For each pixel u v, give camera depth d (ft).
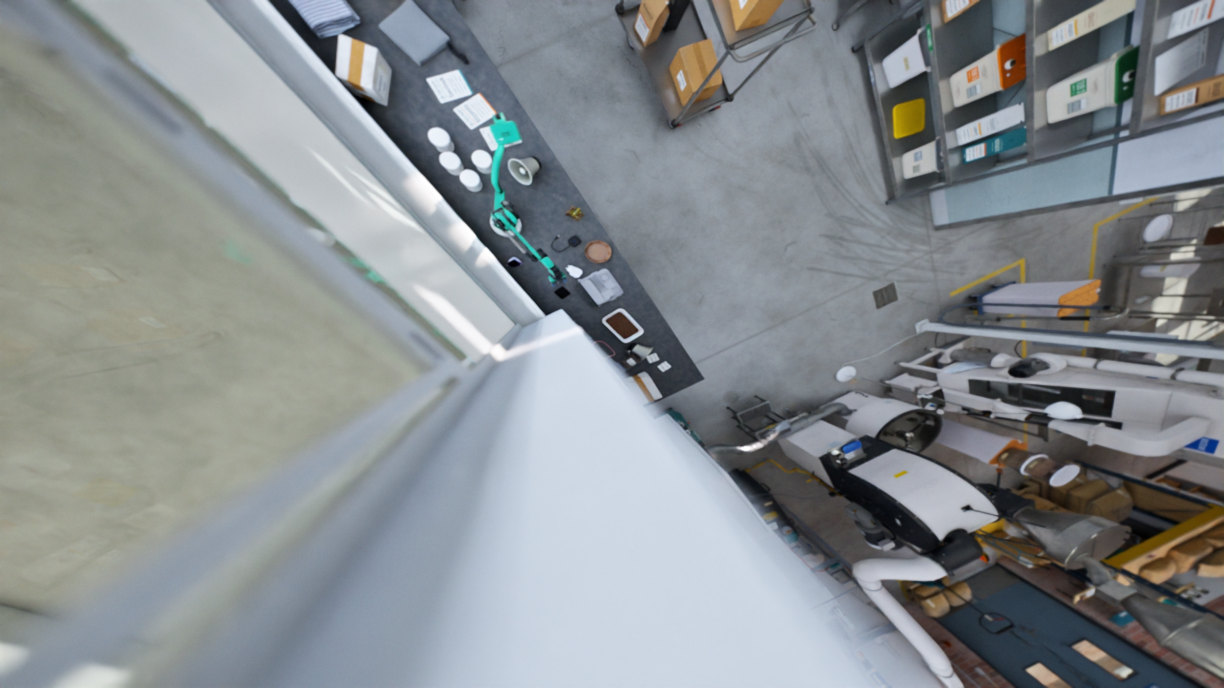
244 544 0.537
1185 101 5.046
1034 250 11.286
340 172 2.956
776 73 7.529
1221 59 5.118
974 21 6.517
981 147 7.268
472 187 4.706
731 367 10.649
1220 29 4.919
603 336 6.263
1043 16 5.446
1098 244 11.792
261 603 0.523
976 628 19.260
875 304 10.815
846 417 10.960
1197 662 4.606
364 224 2.485
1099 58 5.943
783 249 9.341
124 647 0.383
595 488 0.568
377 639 0.463
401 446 1.040
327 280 1.372
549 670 0.327
